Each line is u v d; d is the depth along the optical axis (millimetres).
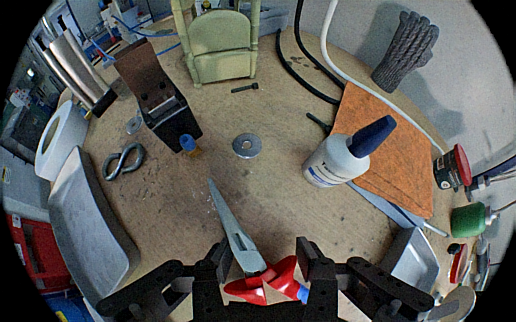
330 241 121
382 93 224
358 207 135
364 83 227
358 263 58
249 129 162
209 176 139
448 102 154
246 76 199
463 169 92
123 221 109
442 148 194
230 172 142
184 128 125
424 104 217
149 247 104
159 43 256
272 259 112
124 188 123
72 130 109
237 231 102
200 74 162
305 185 142
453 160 116
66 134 97
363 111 163
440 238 112
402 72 172
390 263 91
